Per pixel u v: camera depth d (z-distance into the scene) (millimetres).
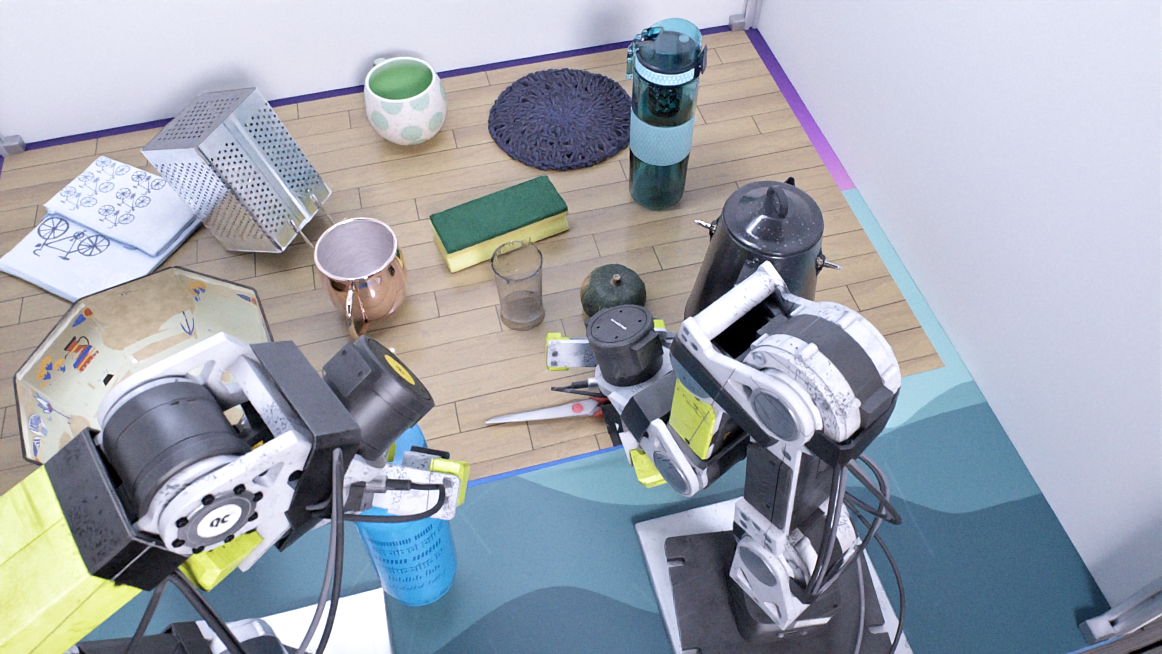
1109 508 758
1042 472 842
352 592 790
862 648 739
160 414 396
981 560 809
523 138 1132
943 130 885
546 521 831
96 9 1024
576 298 988
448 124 1160
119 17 1039
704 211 1068
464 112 1174
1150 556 720
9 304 981
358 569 802
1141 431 702
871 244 1037
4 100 1083
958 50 833
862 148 1057
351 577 798
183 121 944
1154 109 623
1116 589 770
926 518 833
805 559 629
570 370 931
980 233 861
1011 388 863
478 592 790
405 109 1059
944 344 953
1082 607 782
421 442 646
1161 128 621
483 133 1149
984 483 855
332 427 410
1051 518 833
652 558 795
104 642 516
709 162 1118
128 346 890
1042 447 834
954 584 795
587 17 1218
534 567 804
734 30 1281
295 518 440
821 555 567
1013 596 788
